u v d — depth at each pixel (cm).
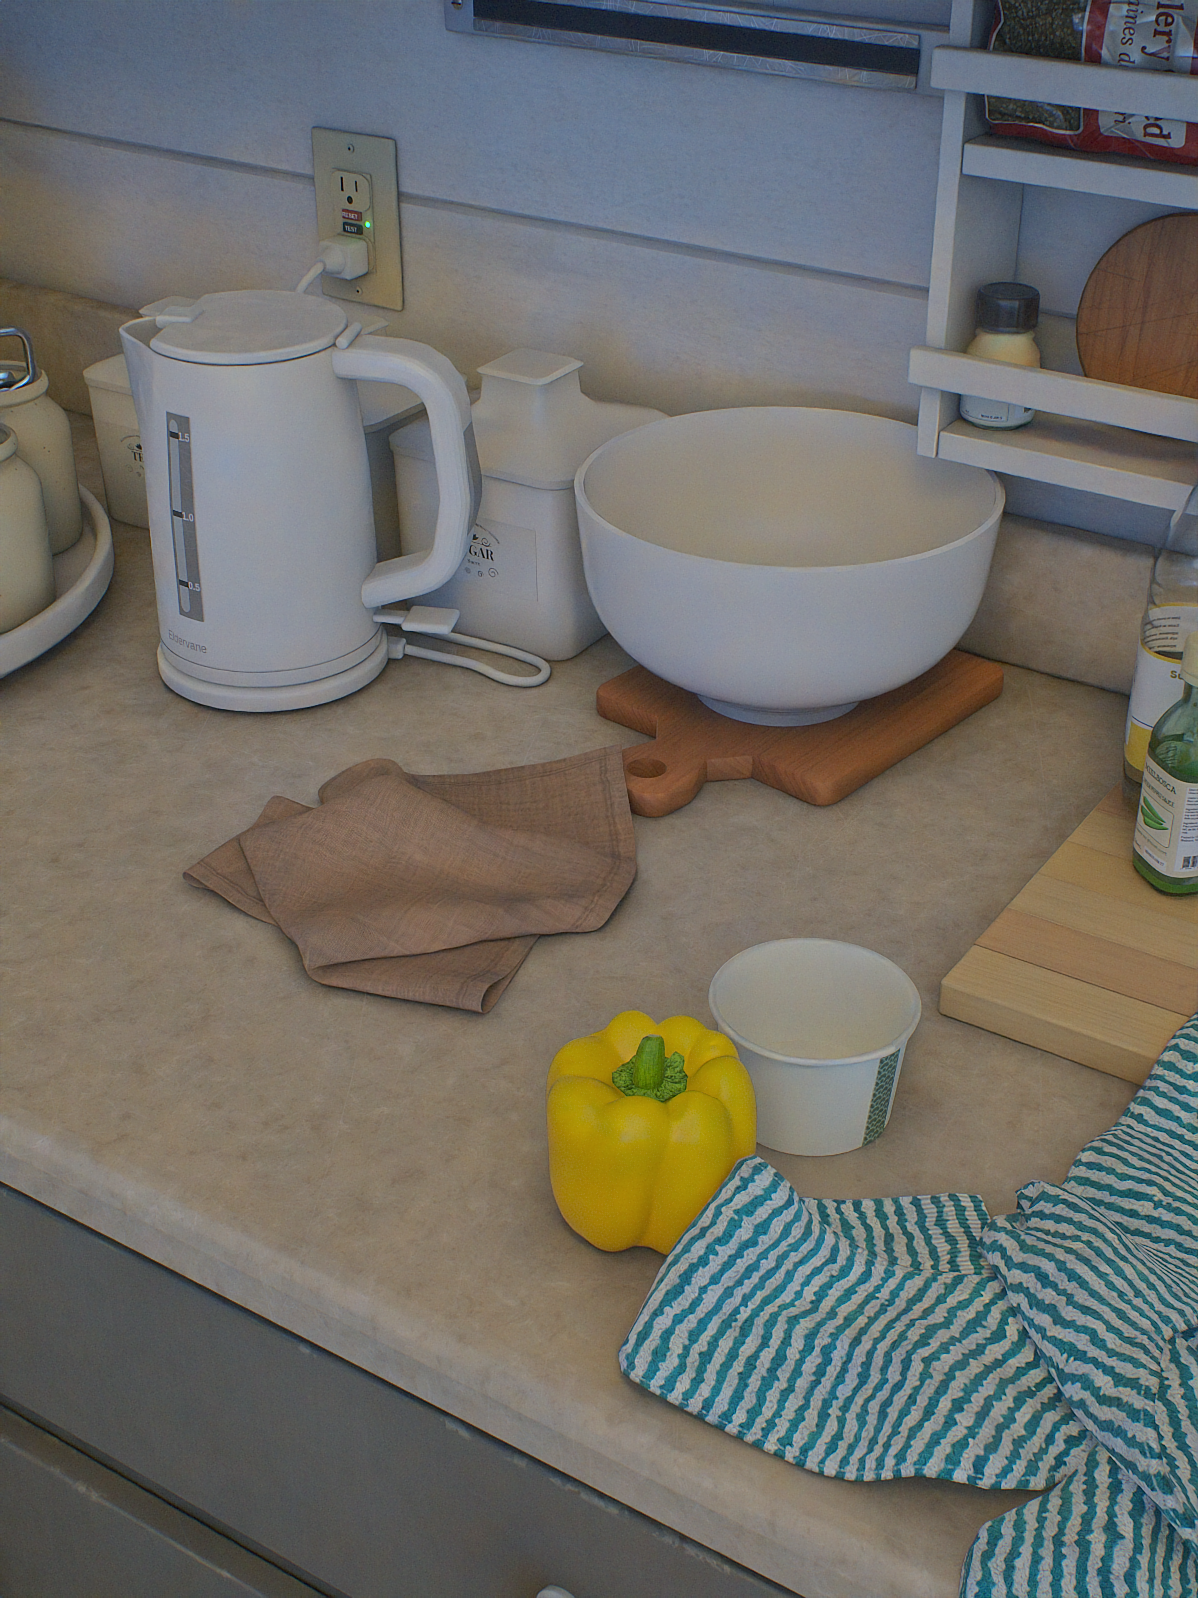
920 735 119.6
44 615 126.9
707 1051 83.3
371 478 132.8
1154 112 102.0
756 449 127.8
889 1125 91.9
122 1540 105.8
